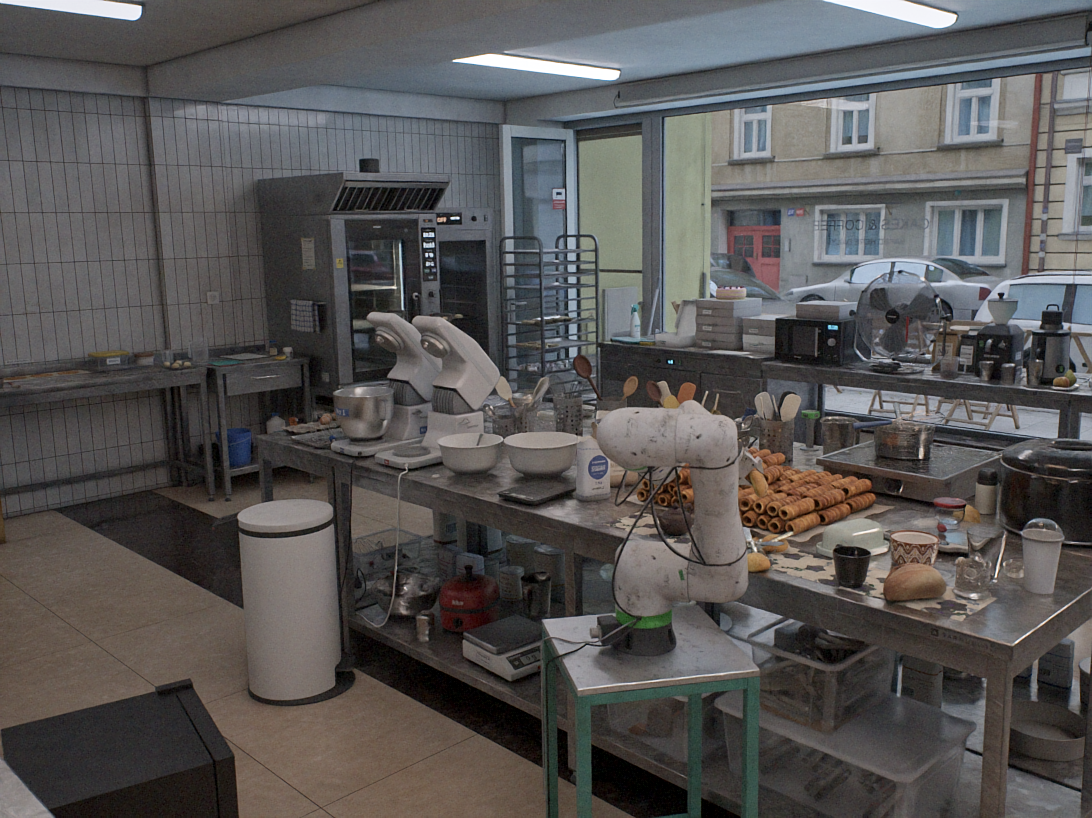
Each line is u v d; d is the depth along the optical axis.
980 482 3.024
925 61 5.928
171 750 2.409
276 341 7.238
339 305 6.644
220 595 4.876
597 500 3.255
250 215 7.164
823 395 6.800
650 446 2.100
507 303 8.146
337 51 4.976
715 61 6.657
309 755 3.384
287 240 6.941
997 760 2.174
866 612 2.343
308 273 6.805
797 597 2.474
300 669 3.732
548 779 2.417
